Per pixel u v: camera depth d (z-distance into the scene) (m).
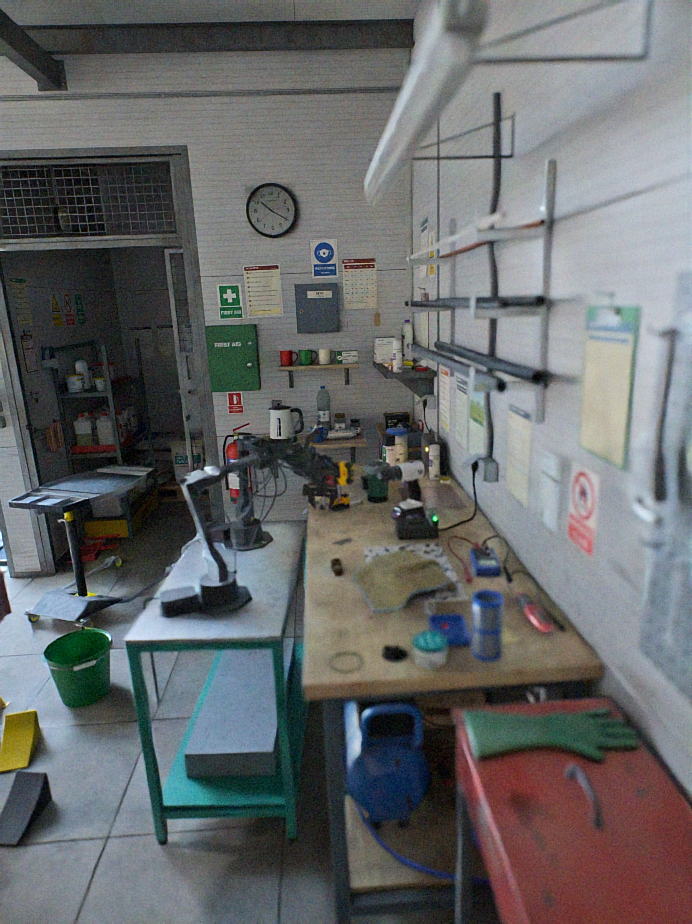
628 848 0.967
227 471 1.919
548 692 1.768
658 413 0.994
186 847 1.992
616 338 1.247
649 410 1.148
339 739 1.434
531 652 1.441
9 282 3.794
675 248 1.039
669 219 1.052
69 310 4.696
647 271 1.130
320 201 3.578
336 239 3.637
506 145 1.880
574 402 1.482
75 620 3.305
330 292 3.653
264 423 3.914
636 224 1.159
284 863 1.921
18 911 1.800
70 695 2.690
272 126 3.456
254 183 3.530
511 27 1.781
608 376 1.291
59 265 4.562
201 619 1.892
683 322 0.996
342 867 1.538
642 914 0.864
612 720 1.229
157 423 6.168
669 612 1.025
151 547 4.513
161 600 1.911
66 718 2.648
